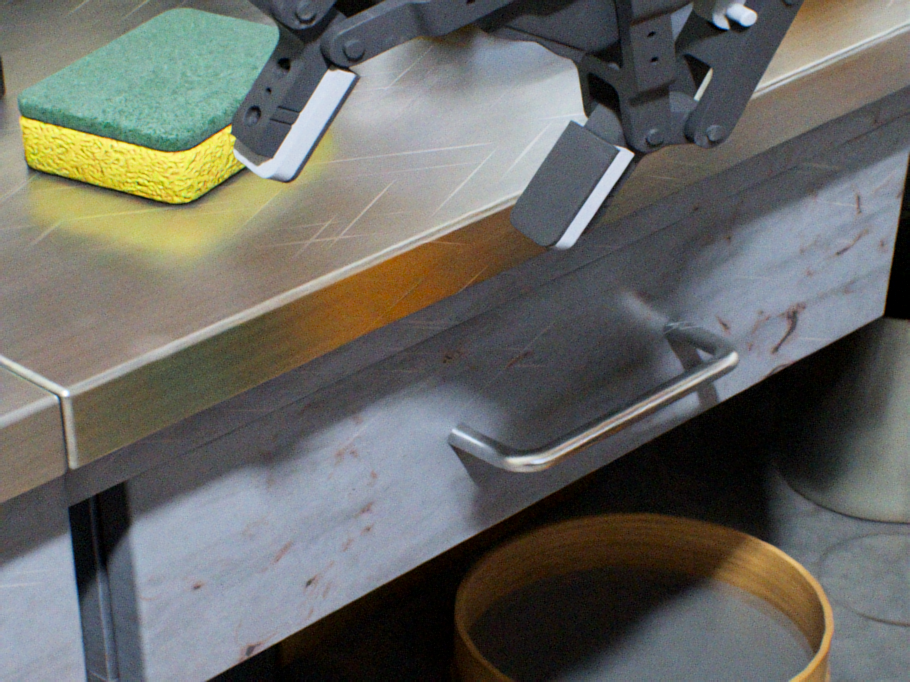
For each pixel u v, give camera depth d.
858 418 1.672
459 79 0.914
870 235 1.105
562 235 0.679
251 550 0.899
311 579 0.934
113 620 0.889
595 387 1.008
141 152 0.818
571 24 0.636
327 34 0.605
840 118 1.027
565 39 0.639
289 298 0.779
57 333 0.757
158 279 0.786
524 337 0.954
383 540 0.955
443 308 0.899
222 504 0.873
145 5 0.968
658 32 0.644
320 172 0.849
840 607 1.644
